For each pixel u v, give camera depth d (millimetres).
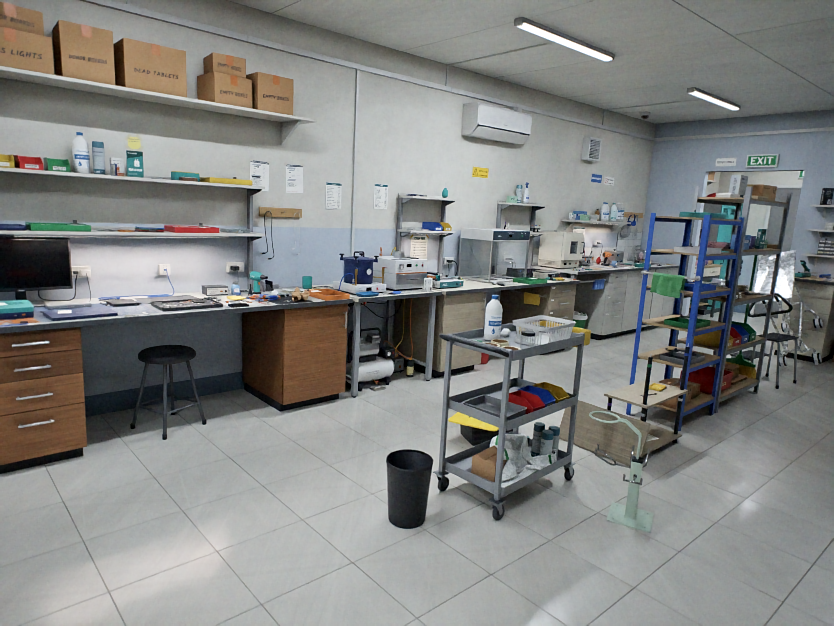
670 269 7626
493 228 5821
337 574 2266
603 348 6395
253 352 4184
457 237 5688
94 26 3383
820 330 6134
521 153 6116
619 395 3543
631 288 7012
